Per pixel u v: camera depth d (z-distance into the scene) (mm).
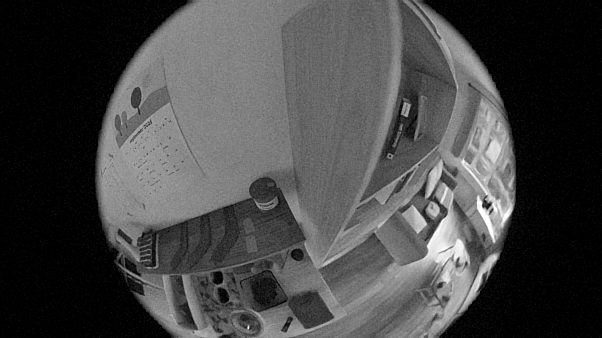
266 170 460
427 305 485
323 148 241
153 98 119
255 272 610
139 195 203
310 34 123
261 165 437
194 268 264
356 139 153
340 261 1296
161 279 508
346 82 125
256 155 403
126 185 137
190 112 219
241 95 266
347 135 166
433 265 922
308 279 599
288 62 226
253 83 259
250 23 135
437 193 1292
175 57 95
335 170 228
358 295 954
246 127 330
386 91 88
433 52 85
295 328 356
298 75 215
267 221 429
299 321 366
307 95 219
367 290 979
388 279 1019
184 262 267
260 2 86
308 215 560
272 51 218
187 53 111
